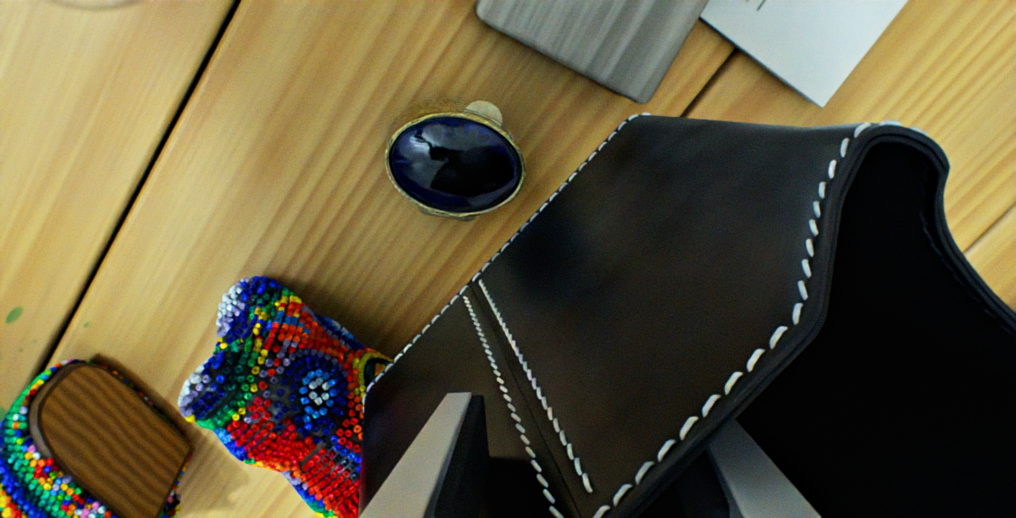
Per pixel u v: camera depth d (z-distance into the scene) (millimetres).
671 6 195
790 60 218
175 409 259
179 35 199
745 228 96
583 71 202
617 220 136
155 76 204
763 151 109
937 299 124
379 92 214
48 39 196
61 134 208
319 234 234
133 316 239
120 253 228
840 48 218
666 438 76
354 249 238
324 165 223
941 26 226
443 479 79
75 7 193
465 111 200
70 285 231
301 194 226
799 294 77
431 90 216
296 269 239
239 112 212
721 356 79
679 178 127
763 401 171
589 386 98
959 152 249
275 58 206
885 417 141
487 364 134
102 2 193
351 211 231
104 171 215
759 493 67
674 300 97
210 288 238
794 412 161
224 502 283
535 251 163
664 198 126
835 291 174
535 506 87
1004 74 237
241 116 212
